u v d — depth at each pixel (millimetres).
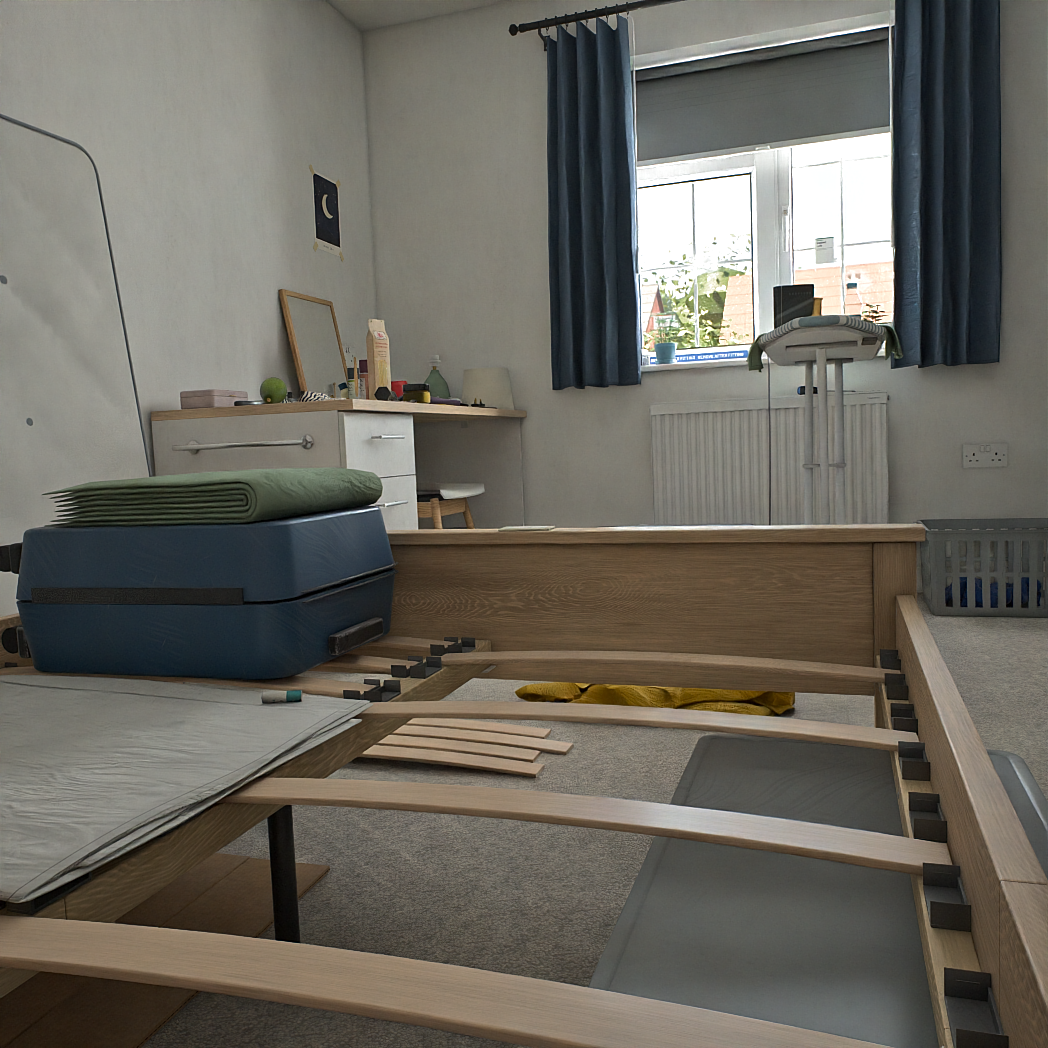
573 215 3728
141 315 2721
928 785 890
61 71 2450
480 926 1196
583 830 1478
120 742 1033
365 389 3507
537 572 1605
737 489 3593
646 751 1841
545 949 1135
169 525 1340
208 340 3011
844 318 2189
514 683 2410
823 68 3571
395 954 1138
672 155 3777
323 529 1390
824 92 3574
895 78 3298
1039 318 3298
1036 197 3268
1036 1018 419
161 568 1328
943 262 3234
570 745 1871
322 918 1233
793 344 2497
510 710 1129
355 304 3939
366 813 1585
